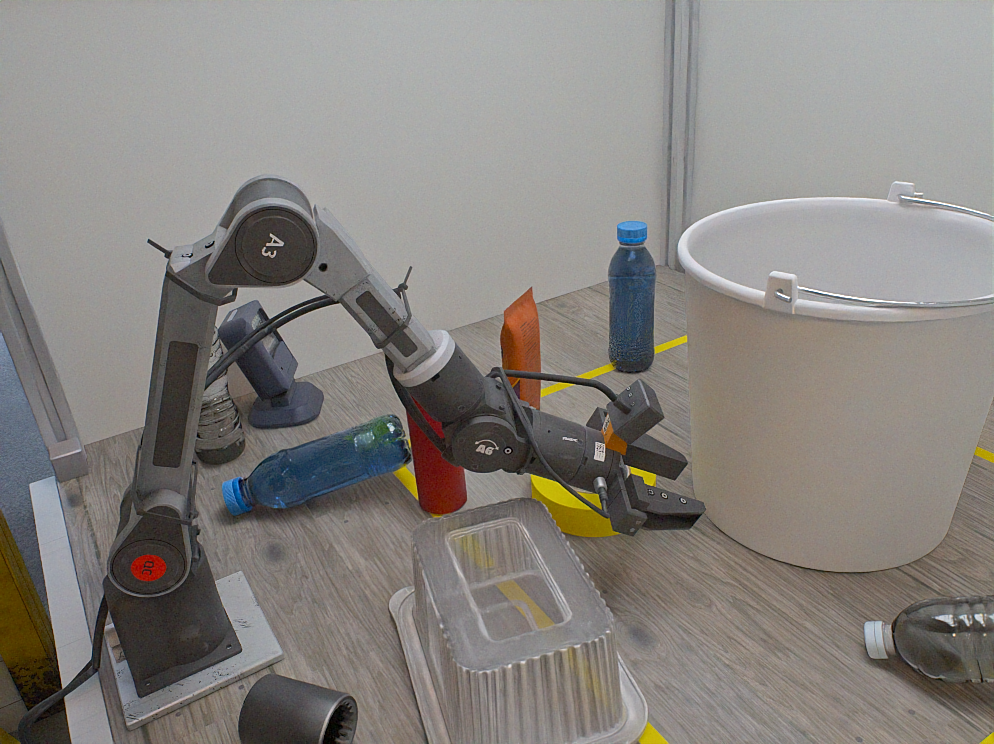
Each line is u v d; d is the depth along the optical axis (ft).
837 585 2.479
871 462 2.292
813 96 3.878
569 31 4.092
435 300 4.248
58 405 3.316
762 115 4.167
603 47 4.232
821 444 2.302
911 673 2.171
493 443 2.287
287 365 3.608
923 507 2.411
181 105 3.276
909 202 2.763
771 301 2.152
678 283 4.723
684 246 2.545
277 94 3.456
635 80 4.416
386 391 3.802
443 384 2.183
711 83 4.395
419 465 2.853
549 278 4.597
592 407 3.534
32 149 3.060
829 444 2.292
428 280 4.182
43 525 3.070
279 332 3.852
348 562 2.738
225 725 2.182
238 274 1.857
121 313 3.443
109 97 3.132
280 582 2.674
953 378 2.166
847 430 2.252
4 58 2.915
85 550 2.900
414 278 4.134
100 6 3.011
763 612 2.403
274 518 2.987
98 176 3.210
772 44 3.988
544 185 4.350
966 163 3.353
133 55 3.124
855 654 2.241
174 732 2.174
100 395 3.520
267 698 2.026
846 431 2.254
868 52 3.575
